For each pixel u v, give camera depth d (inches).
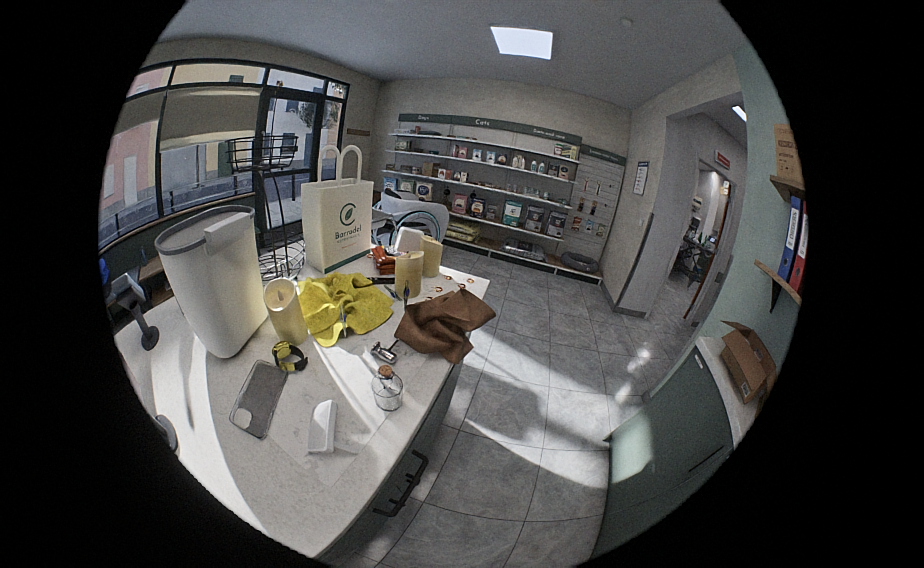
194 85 26.12
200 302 7.08
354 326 17.75
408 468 11.82
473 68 101.51
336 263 26.04
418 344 15.61
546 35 52.04
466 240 129.99
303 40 58.16
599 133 101.41
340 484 5.07
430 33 66.53
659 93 54.67
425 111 132.96
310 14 39.81
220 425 3.98
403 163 146.98
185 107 26.43
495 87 114.29
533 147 116.69
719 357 11.31
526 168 121.53
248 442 4.47
